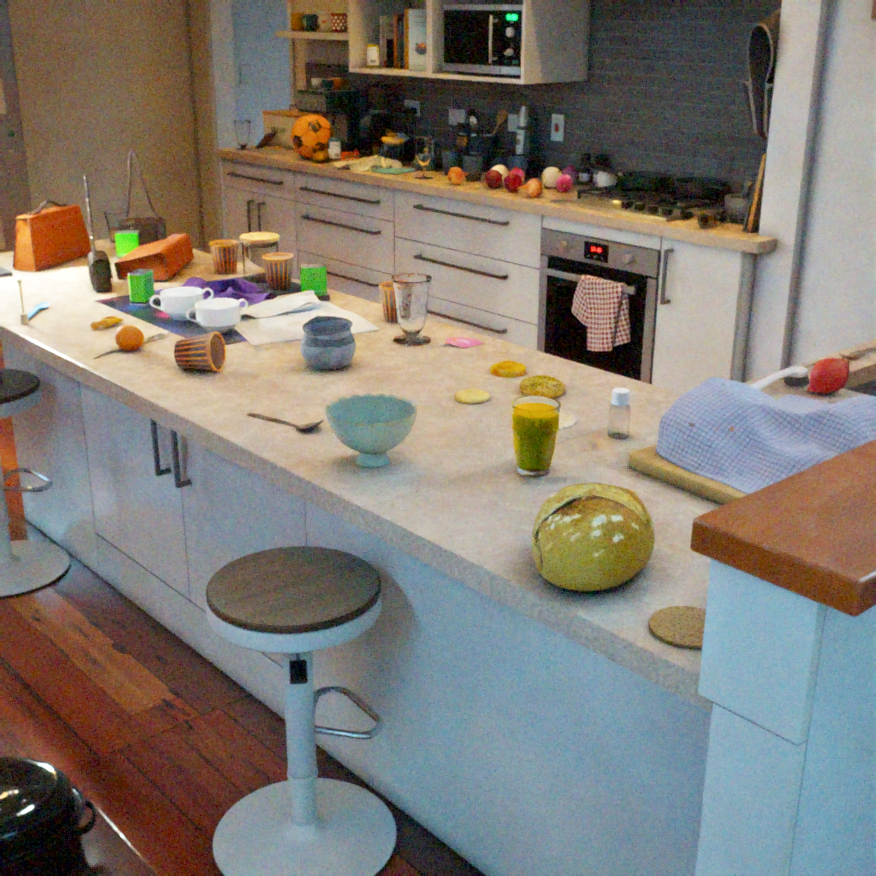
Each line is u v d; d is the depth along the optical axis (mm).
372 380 2420
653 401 2298
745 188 4099
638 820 1940
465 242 5000
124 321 2863
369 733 2307
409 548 1739
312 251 5886
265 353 2604
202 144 7596
